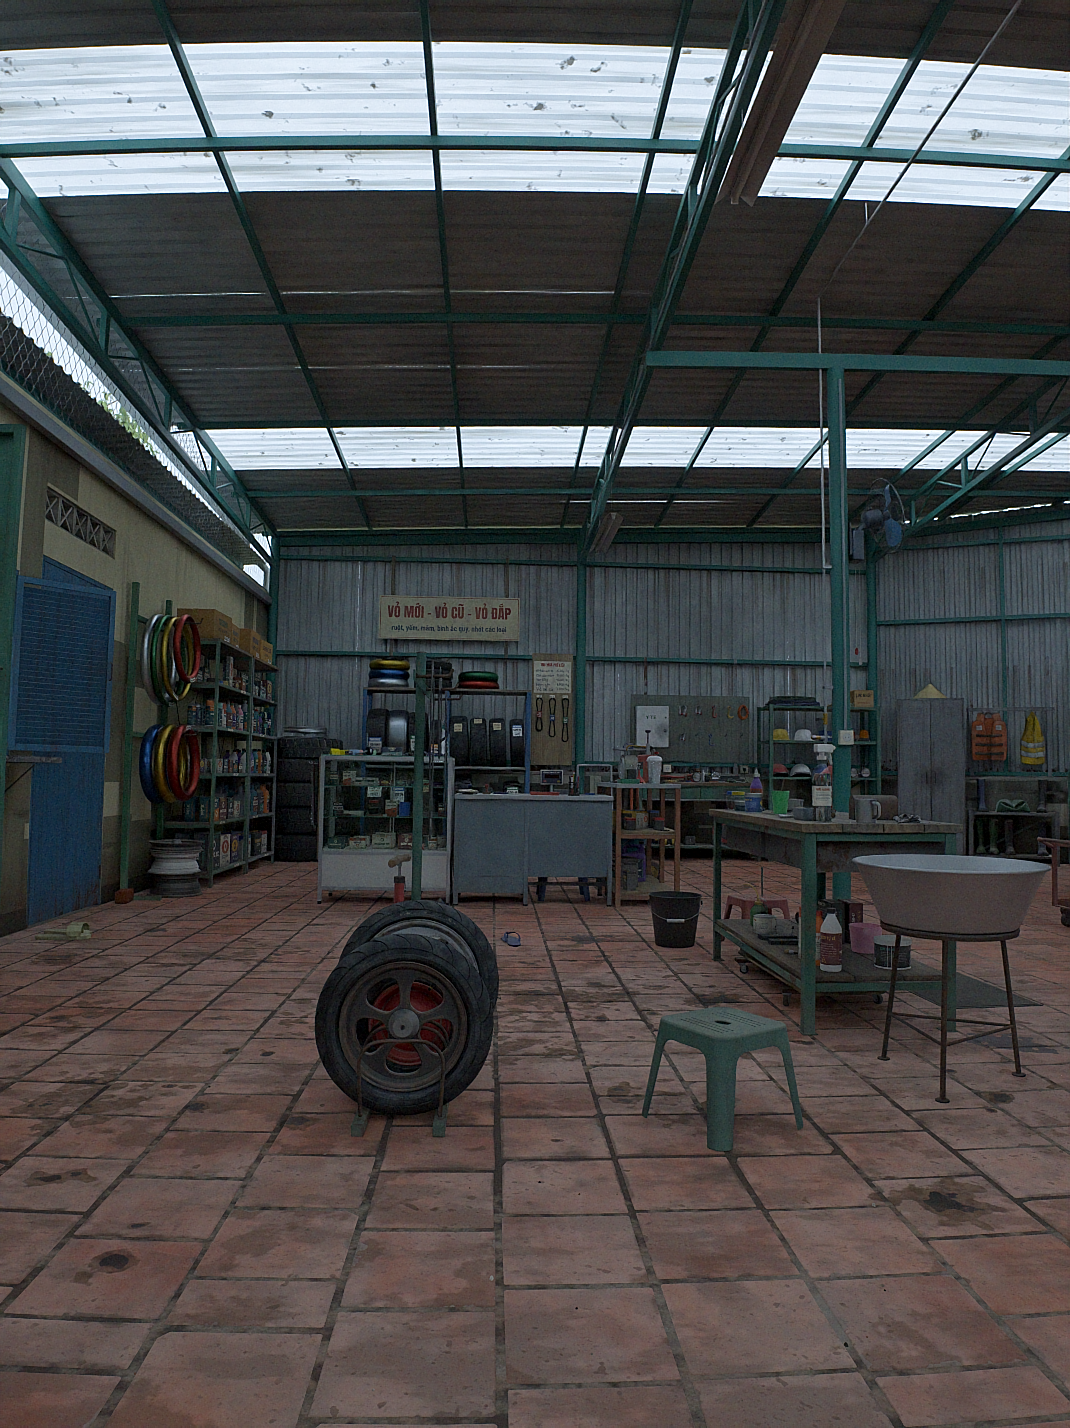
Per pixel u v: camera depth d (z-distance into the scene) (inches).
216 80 160.52
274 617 407.06
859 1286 61.77
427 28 148.50
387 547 419.65
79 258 209.82
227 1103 95.95
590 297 237.57
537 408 301.37
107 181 185.54
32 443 194.88
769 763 397.15
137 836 260.60
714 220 205.55
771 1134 89.85
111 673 204.63
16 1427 45.60
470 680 385.31
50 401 232.36
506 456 341.06
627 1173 80.70
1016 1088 102.78
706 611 424.48
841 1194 76.33
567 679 415.41
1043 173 188.80
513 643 418.77
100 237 203.97
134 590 250.36
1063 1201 73.98
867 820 128.83
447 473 357.53
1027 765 397.87
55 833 210.25
